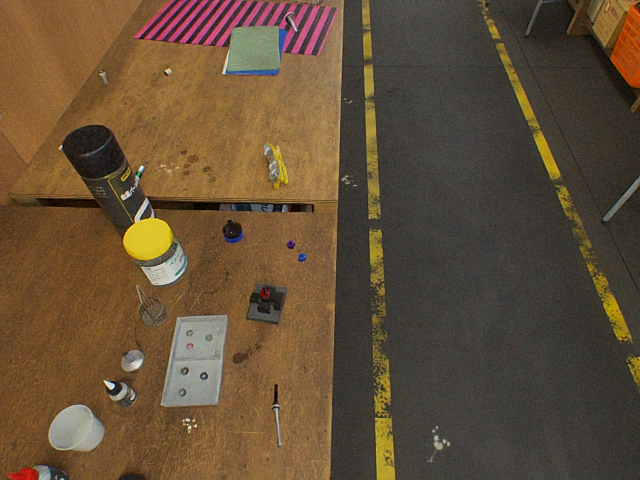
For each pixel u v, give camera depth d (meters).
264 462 0.487
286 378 0.547
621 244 1.594
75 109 0.926
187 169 0.798
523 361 1.323
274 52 1.045
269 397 0.532
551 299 1.456
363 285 1.508
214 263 0.662
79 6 0.965
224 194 0.755
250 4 1.227
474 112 2.120
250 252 0.674
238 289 0.632
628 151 1.915
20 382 0.552
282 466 0.484
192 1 1.249
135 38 1.117
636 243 1.595
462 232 1.647
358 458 1.164
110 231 0.708
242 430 0.509
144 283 0.642
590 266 1.536
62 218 0.728
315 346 0.573
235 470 0.483
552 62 2.391
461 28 2.660
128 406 0.525
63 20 0.911
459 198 1.759
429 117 2.103
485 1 2.887
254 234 0.697
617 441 1.176
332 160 0.805
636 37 1.991
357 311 1.445
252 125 0.877
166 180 0.781
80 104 0.938
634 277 1.503
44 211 0.739
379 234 1.650
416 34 2.625
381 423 1.219
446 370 1.311
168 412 0.524
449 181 1.822
